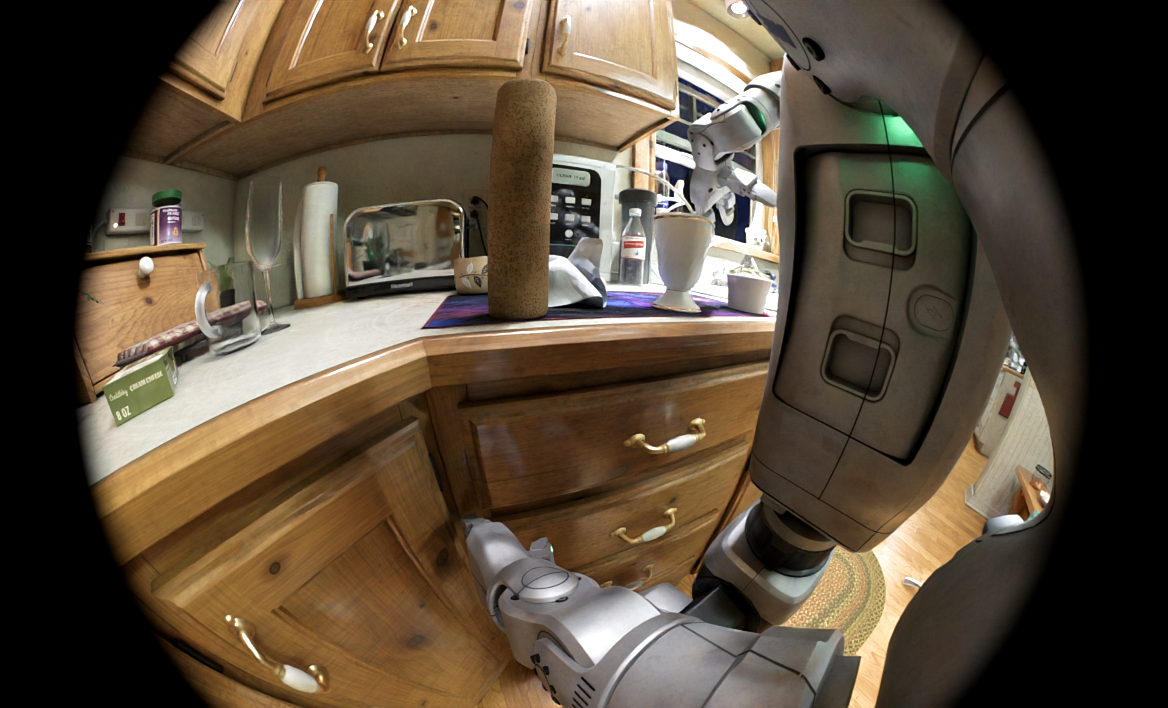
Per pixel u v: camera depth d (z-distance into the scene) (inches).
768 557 6.17
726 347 12.52
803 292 3.89
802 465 4.40
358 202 21.19
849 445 3.23
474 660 11.56
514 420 9.82
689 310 13.84
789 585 5.28
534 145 8.06
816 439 3.87
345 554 5.26
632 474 13.70
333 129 14.10
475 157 24.58
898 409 2.42
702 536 20.87
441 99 15.72
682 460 15.94
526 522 12.22
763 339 13.64
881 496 2.67
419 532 8.04
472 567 7.04
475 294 18.13
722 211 16.16
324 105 10.06
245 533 2.44
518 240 9.16
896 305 2.34
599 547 14.98
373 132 17.81
